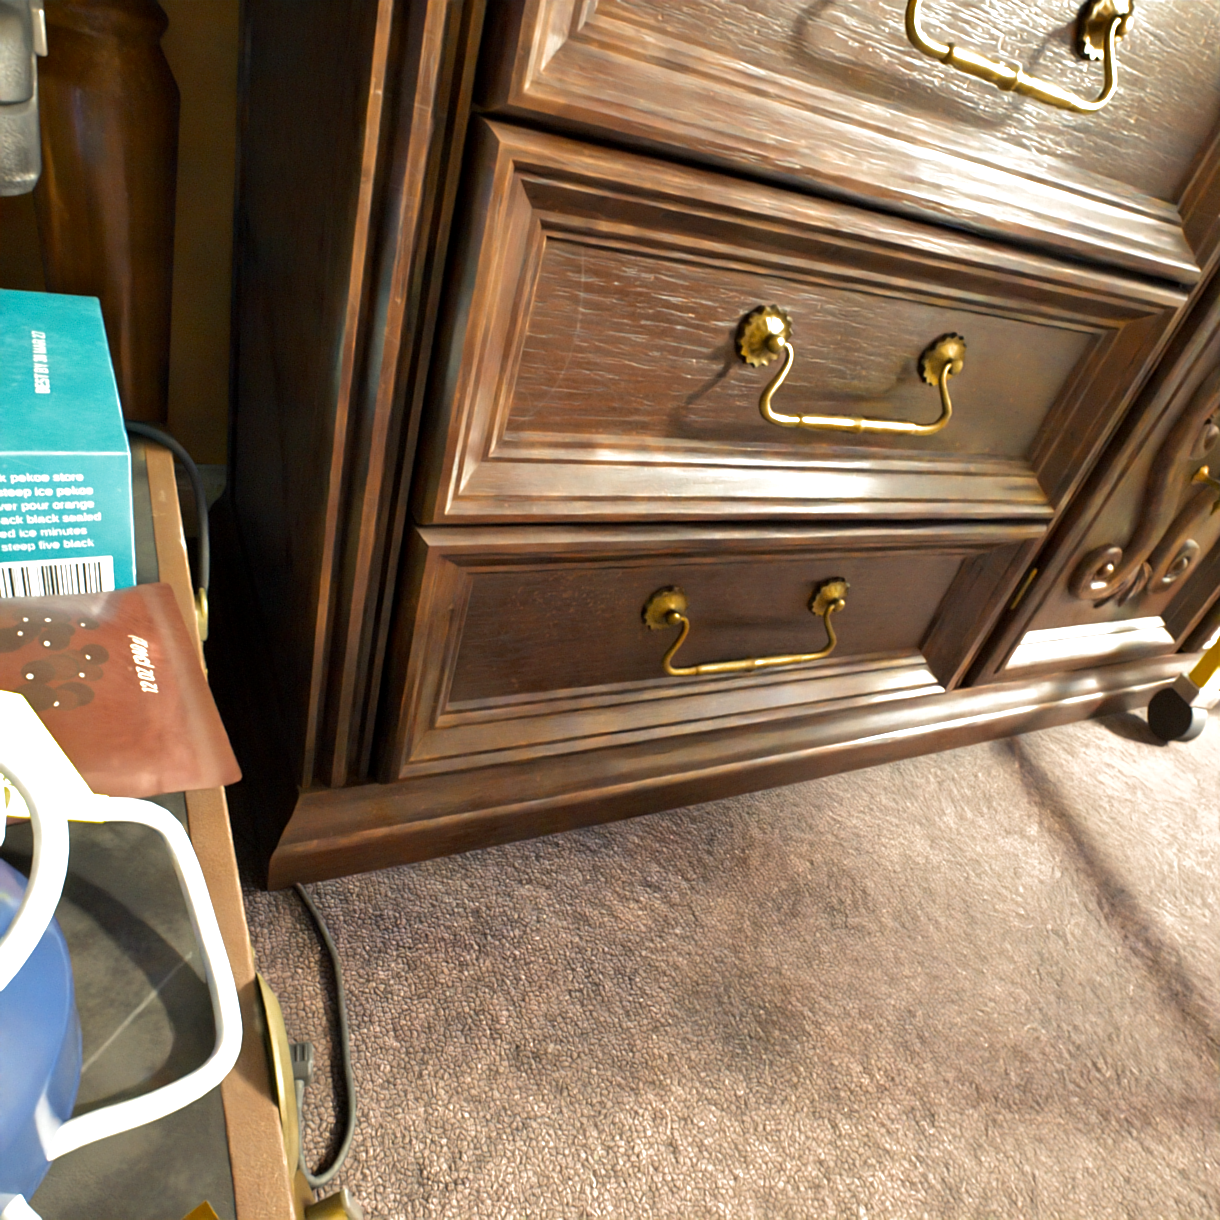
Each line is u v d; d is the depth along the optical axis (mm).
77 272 505
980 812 911
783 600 744
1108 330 708
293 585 580
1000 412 720
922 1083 635
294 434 576
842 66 474
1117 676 1120
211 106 726
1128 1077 687
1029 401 728
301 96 508
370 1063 544
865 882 785
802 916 734
